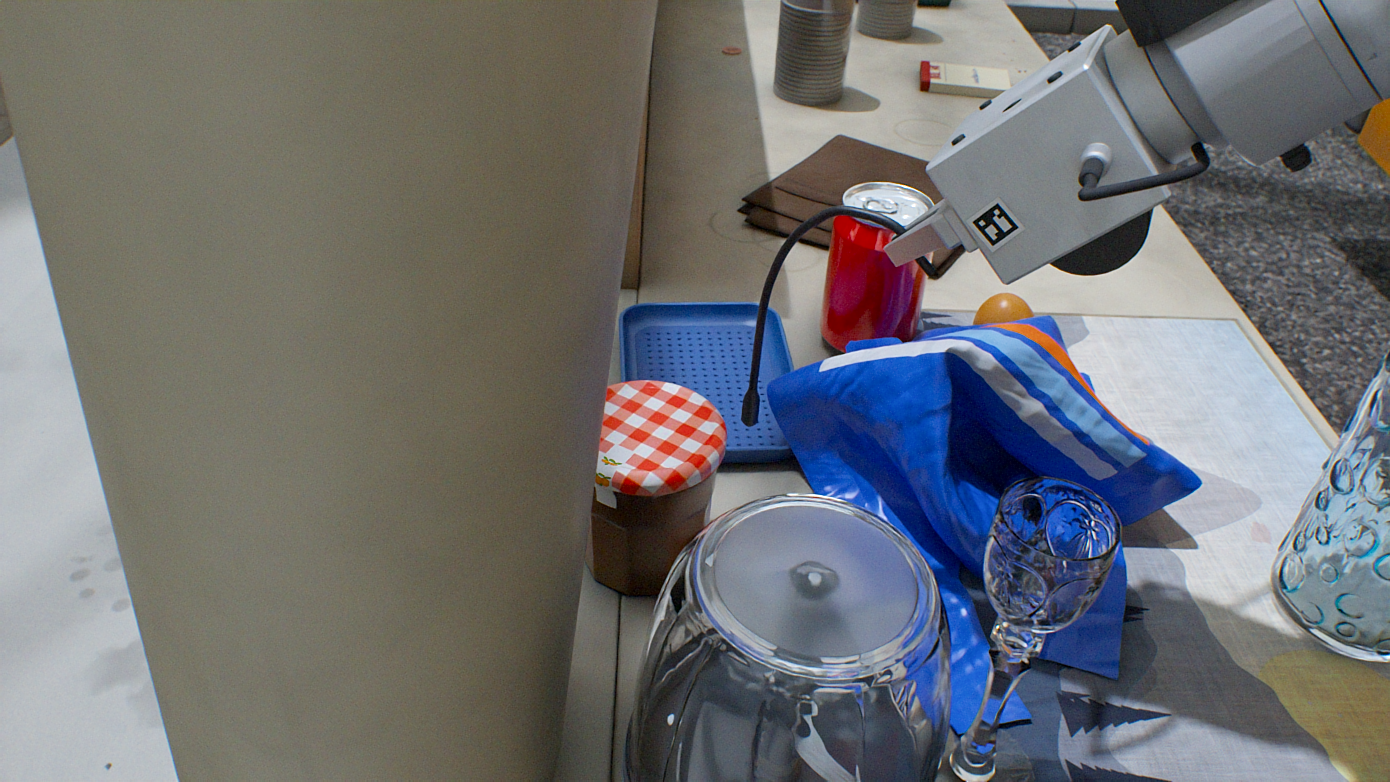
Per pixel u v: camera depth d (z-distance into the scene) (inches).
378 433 10.90
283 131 8.73
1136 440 23.46
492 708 14.97
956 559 24.20
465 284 10.25
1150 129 15.67
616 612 22.68
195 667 13.49
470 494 12.04
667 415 22.12
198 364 10.22
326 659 12.90
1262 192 122.31
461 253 10.01
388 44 8.50
